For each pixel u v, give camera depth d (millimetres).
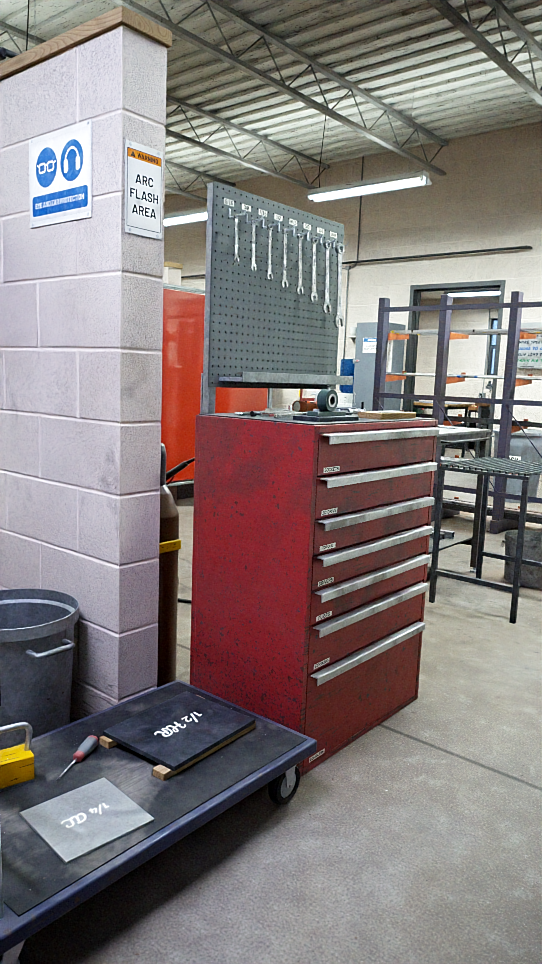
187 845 1680
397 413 2240
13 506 2332
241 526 2028
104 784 1599
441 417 5604
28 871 1323
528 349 7010
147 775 1652
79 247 1978
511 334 5137
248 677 2065
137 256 1907
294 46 5446
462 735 2257
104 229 1900
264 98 6439
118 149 1834
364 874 1605
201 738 1768
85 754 1708
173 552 2284
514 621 3331
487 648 3011
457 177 7334
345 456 1956
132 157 1851
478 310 12097
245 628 2054
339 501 1961
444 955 1387
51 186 2030
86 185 1926
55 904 1251
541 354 6933
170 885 1547
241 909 1485
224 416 2040
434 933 1441
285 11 4930
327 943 1405
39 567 2262
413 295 7766
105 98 1849
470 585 3943
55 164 2008
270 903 1506
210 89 6322
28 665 1877
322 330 2485
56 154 2001
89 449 2033
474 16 4898
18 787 1586
